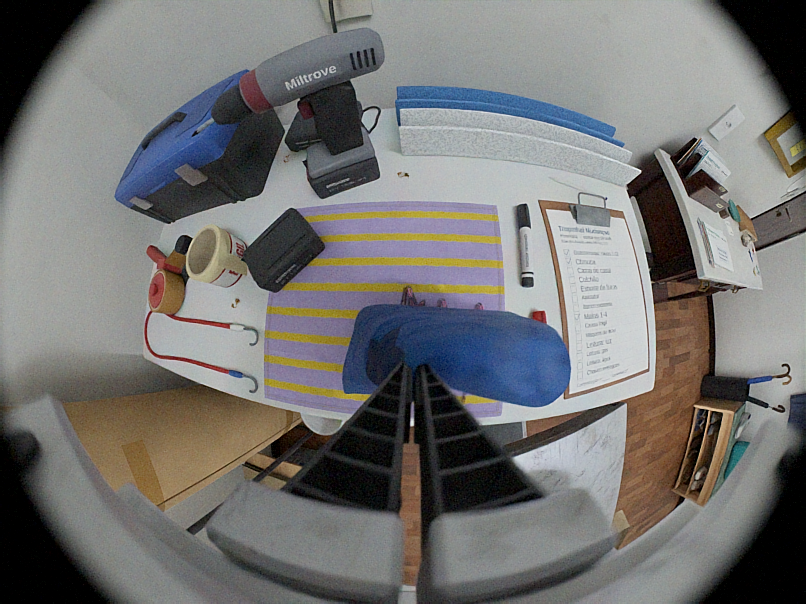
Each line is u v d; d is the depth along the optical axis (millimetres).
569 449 274
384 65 285
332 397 278
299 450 896
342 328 293
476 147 307
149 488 126
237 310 310
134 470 118
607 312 269
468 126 305
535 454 279
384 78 315
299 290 307
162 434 215
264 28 162
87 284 177
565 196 312
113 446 106
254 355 295
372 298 298
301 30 188
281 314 302
